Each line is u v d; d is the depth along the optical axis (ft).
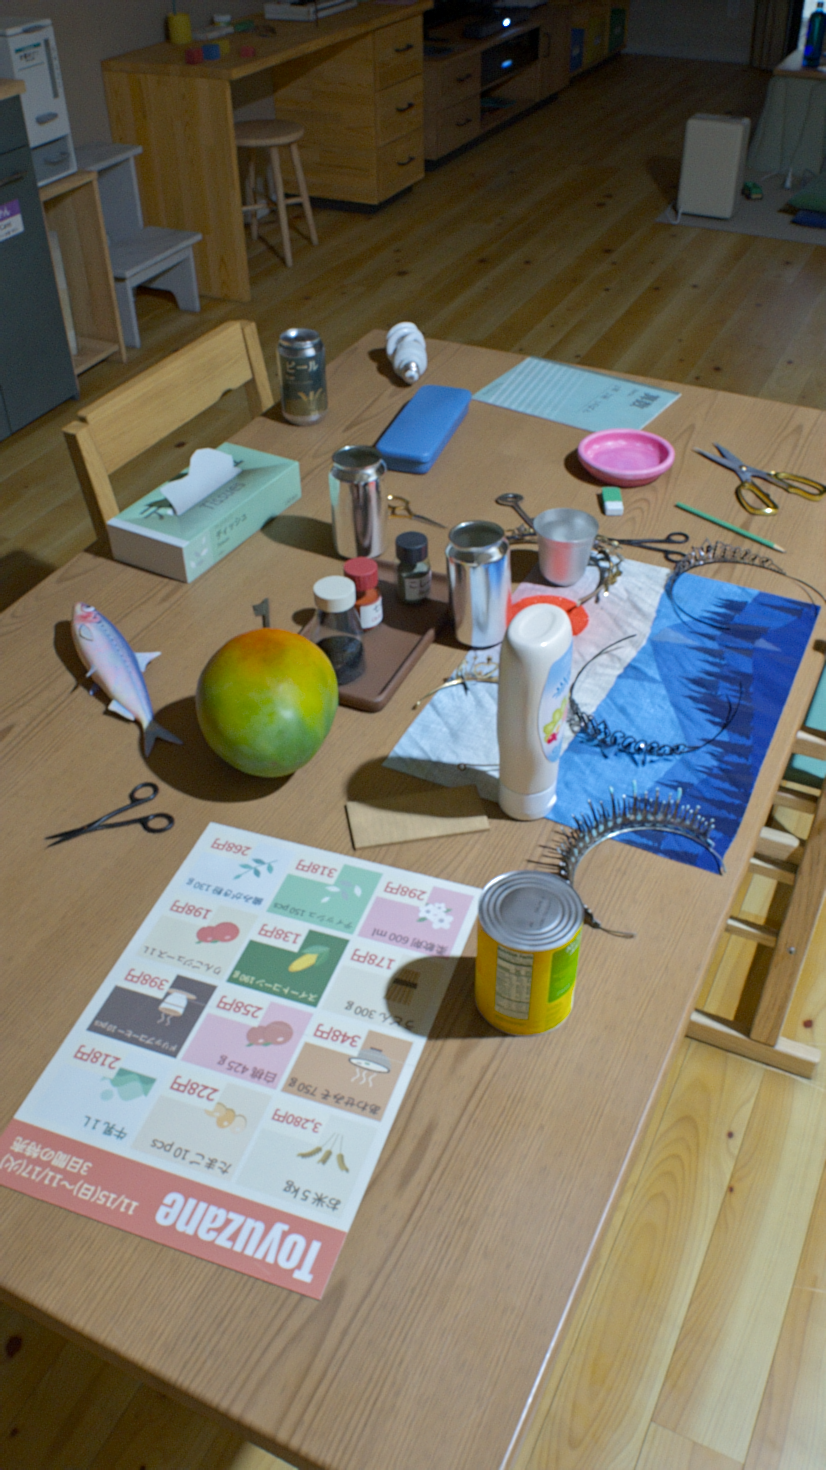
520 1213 2.542
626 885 3.262
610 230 14.634
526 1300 2.397
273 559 4.572
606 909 3.197
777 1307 4.601
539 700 3.116
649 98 20.180
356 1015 2.944
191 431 10.530
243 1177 2.614
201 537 4.424
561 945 2.688
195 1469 4.191
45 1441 4.265
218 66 11.485
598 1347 4.503
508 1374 2.285
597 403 5.550
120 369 11.614
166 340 12.153
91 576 4.505
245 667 3.439
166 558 4.431
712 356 11.614
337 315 12.578
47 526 9.311
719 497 4.884
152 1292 2.421
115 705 3.851
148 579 4.481
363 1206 2.561
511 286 13.160
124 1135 2.697
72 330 11.258
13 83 9.197
